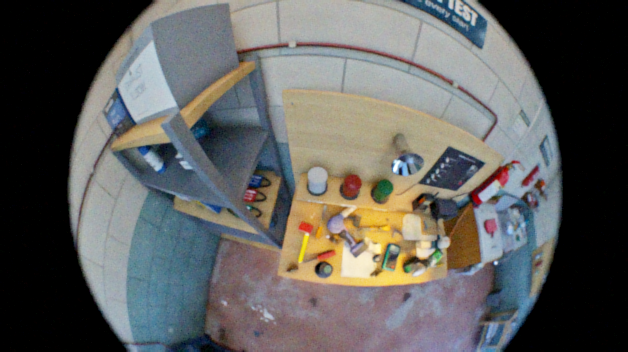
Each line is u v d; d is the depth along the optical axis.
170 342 0.377
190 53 0.160
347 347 0.996
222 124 0.695
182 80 0.182
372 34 0.289
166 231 0.785
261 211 0.832
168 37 0.079
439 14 0.115
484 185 0.585
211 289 1.253
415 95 0.437
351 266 0.743
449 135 0.374
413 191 0.696
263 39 0.335
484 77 0.212
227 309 1.160
